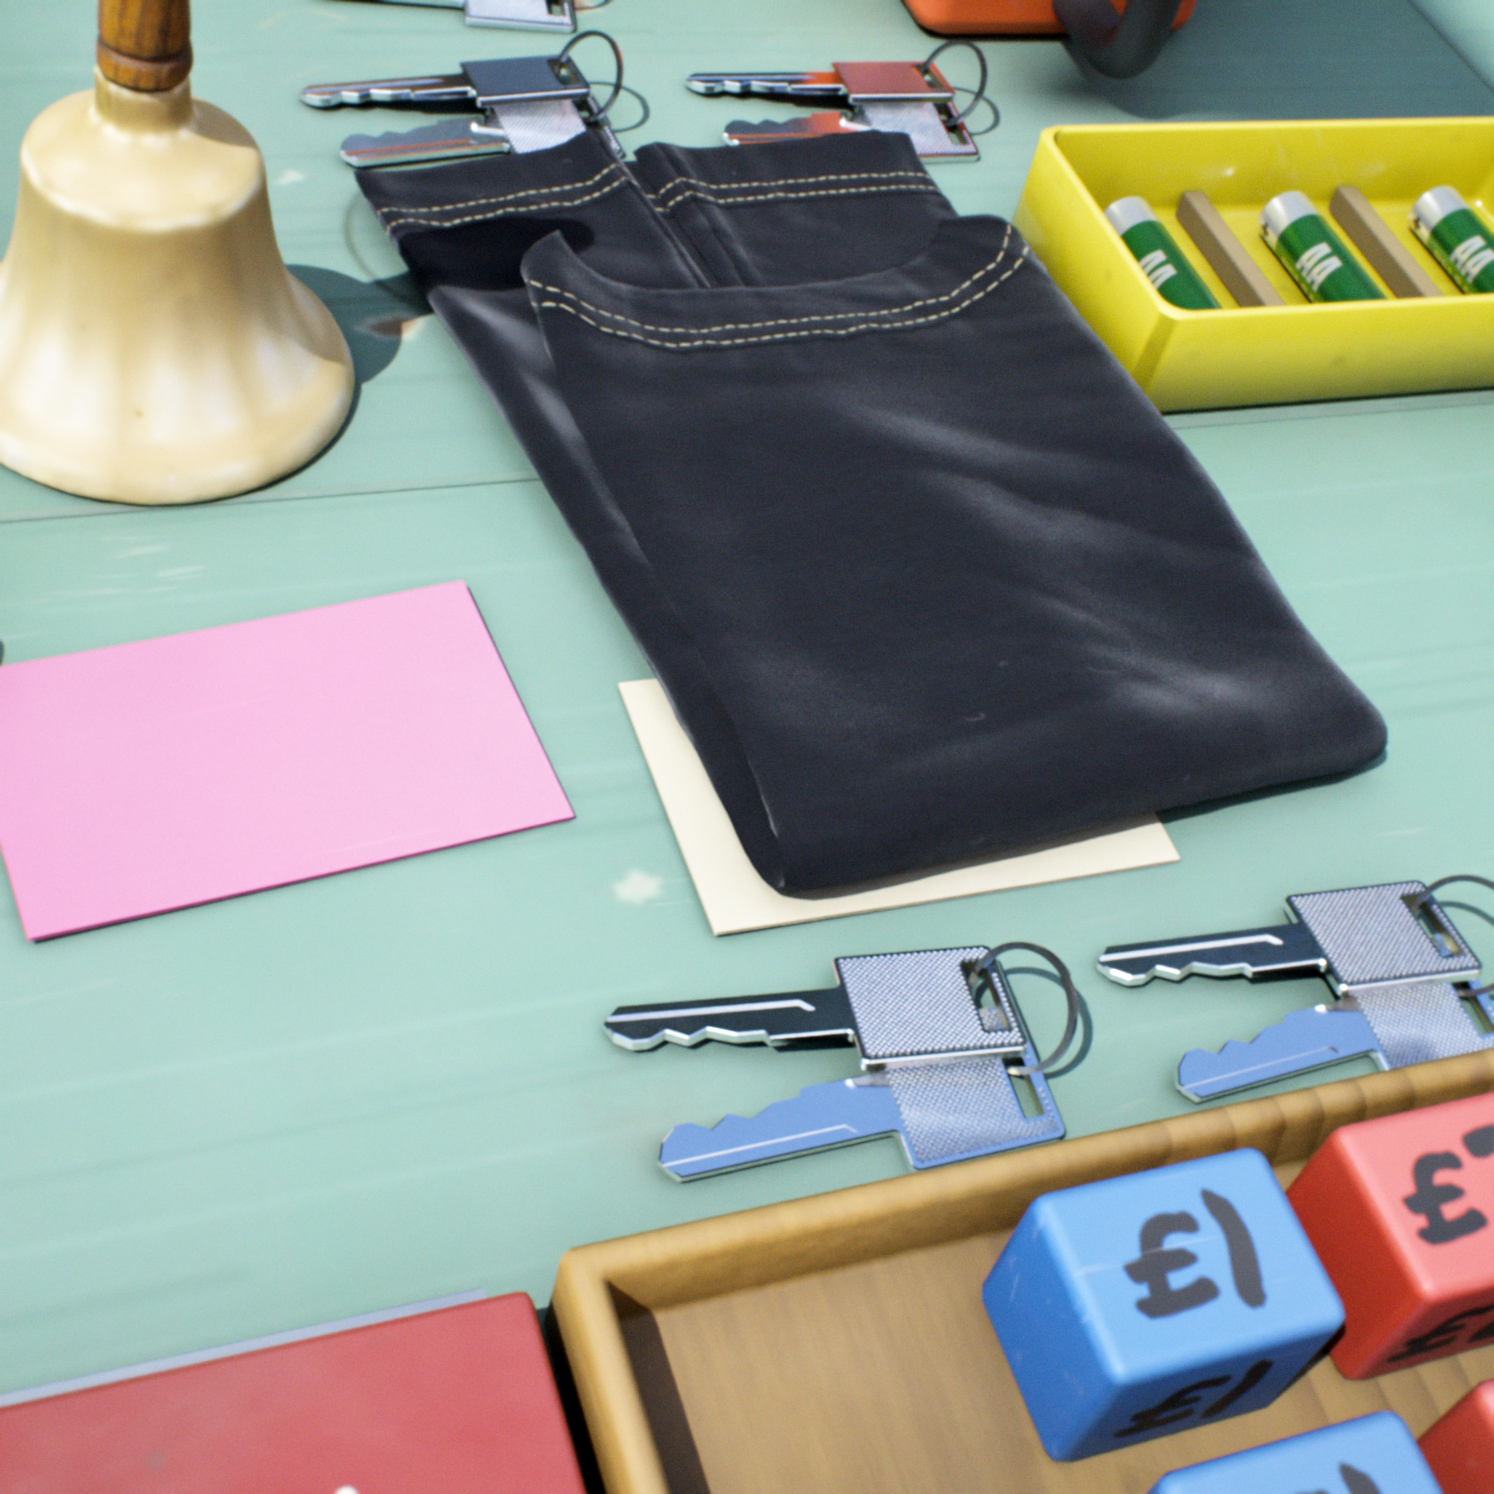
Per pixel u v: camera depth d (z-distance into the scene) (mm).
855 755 369
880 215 506
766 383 443
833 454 429
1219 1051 358
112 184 372
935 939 367
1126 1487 301
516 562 409
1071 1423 291
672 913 360
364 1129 321
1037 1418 301
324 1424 271
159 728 363
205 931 339
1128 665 397
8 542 386
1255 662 408
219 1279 300
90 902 336
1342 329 478
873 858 360
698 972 353
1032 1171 314
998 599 404
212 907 342
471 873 357
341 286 454
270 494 407
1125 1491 301
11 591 378
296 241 462
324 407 417
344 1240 308
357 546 403
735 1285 307
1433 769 422
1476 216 535
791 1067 344
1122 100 575
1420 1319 302
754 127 521
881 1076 340
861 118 533
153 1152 311
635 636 393
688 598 392
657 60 541
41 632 373
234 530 399
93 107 375
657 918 358
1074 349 466
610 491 417
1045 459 441
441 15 535
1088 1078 354
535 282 446
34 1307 292
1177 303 486
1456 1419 292
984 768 371
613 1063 337
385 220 460
